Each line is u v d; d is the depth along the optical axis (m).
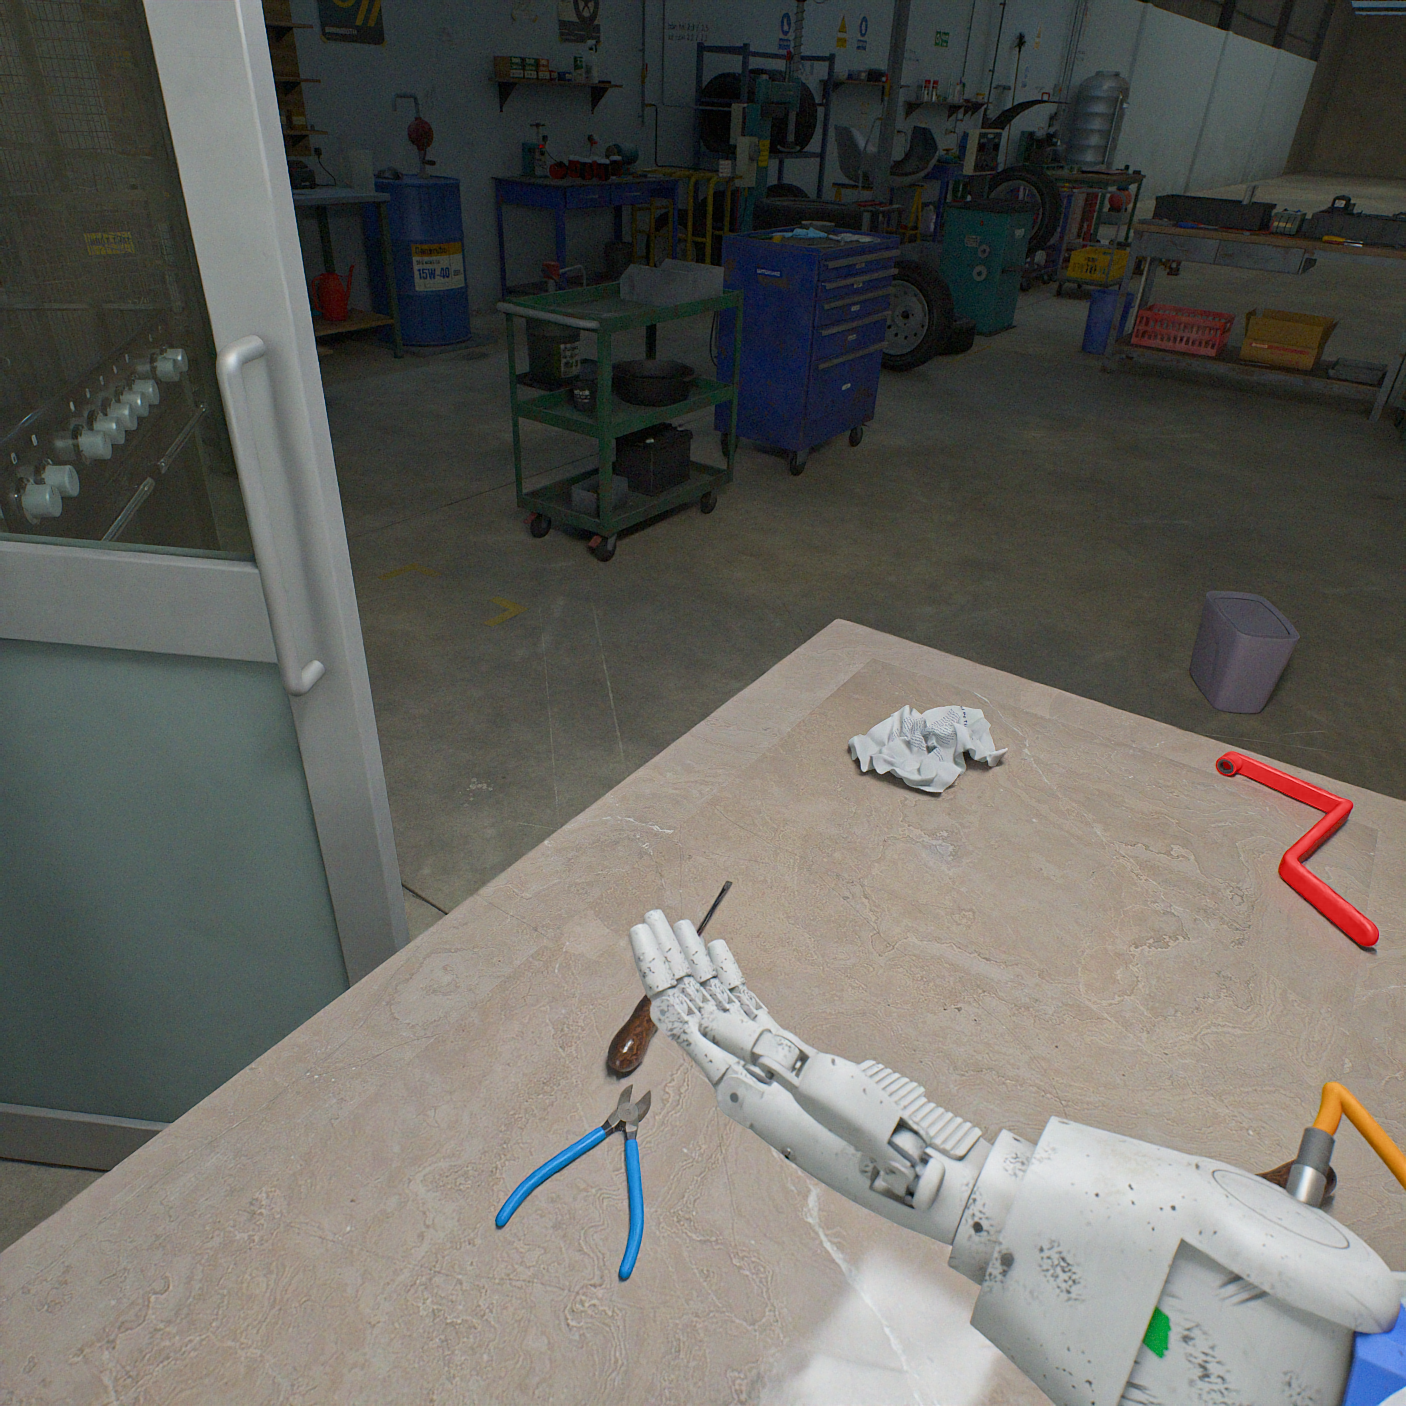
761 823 1.109
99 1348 0.628
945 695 1.367
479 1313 0.656
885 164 7.028
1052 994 0.915
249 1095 0.789
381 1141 0.758
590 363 5.833
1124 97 13.905
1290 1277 0.302
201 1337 0.636
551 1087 0.806
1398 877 1.083
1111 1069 0.846
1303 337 5.711
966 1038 0.867
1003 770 1.219
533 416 3.295
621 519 3.358
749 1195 0.735
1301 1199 0.353
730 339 4.152
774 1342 0.649
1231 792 1.202
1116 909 1.016
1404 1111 0.826
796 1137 0.374
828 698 1.347
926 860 1.068
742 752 1.231
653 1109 0.793
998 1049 0.858
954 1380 0.634
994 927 0.986
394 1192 0.724
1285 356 5.820
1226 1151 0.784
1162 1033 0.882
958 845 1.092
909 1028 0.874
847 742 1.257
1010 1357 0.347
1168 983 0.933
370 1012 0.864
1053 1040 0.869
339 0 5.384
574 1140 0.766
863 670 1.417
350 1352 0.632
